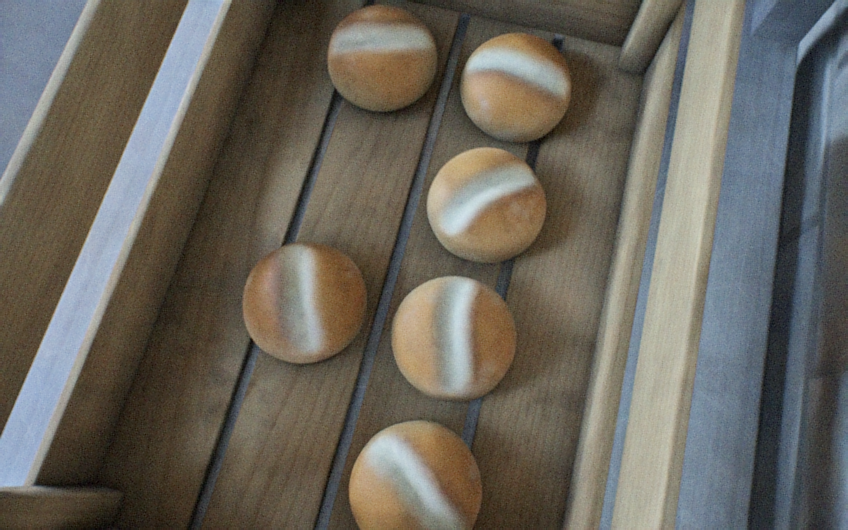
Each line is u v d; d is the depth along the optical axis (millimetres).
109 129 375
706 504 462
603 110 543
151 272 463
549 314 492
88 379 416
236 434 465
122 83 377
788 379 507
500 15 559
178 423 467
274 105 541
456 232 469
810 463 451
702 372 489
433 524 408
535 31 565
